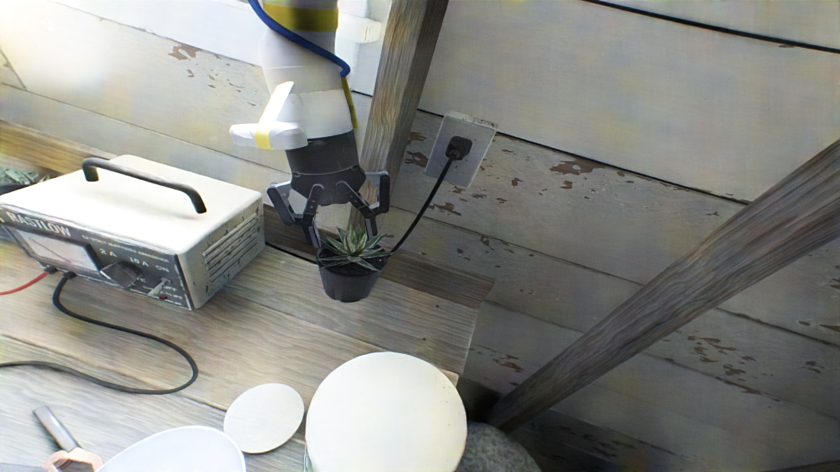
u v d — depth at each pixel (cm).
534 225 58.8
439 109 50.5
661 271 57.9
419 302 59.5
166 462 33.9
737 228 46.9
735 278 45.4
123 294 49.3
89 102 68.1
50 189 43.8
